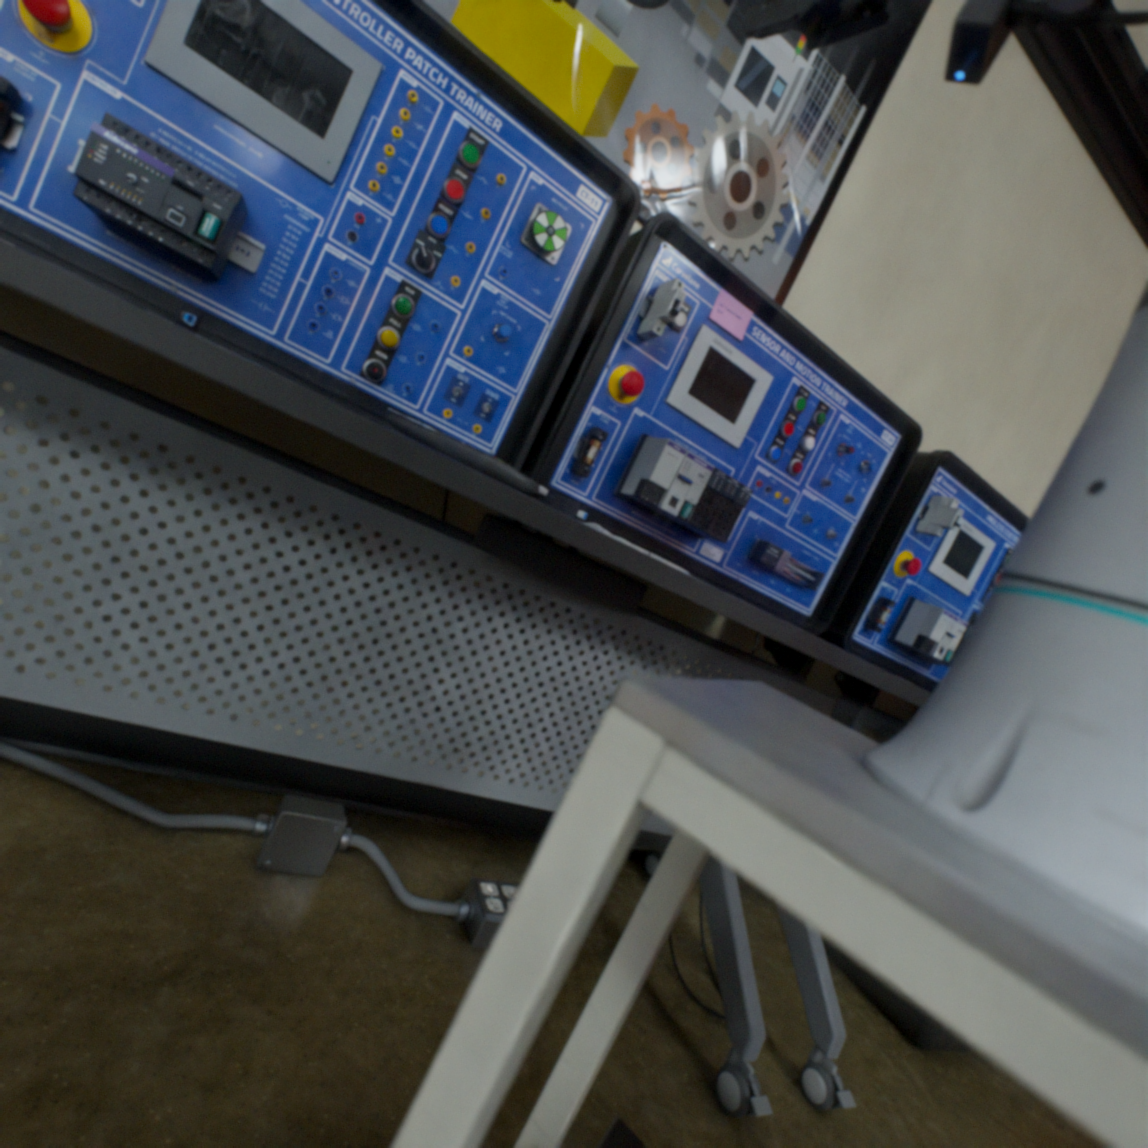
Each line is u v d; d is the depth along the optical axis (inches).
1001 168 58.20
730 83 45.22
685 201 46.39
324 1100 26.71
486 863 49.32
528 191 31.36
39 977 26.25
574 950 10.75
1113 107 59.33
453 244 30.59
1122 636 9.80
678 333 36.71
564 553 24.77
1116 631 9.88
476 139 29.77
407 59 27.89
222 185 24.53
